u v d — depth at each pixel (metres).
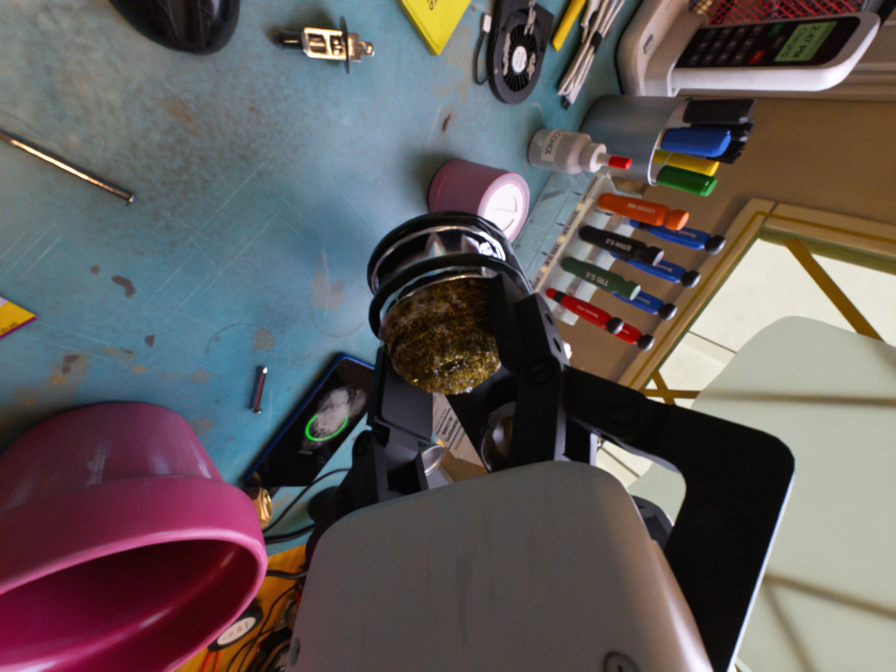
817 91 0.447
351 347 0.308
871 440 0.386
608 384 0.078
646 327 0.554
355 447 0.124
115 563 0.212
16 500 0.138
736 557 0.052
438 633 0.060
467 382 0.120
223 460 0.284
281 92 0.183
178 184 0.176
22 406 0.183
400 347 0.115
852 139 0.432
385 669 0.062
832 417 0.408
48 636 0.177
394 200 0.259
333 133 0.209
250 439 0.290
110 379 0.202
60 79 0.137
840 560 0.387
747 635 0.428
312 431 0.320
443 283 0.114
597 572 0.051
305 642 0.081
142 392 0.217
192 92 0.162
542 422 0.078
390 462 0.124
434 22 0.206
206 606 0.207
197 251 0.196
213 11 0.138
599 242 0.326
